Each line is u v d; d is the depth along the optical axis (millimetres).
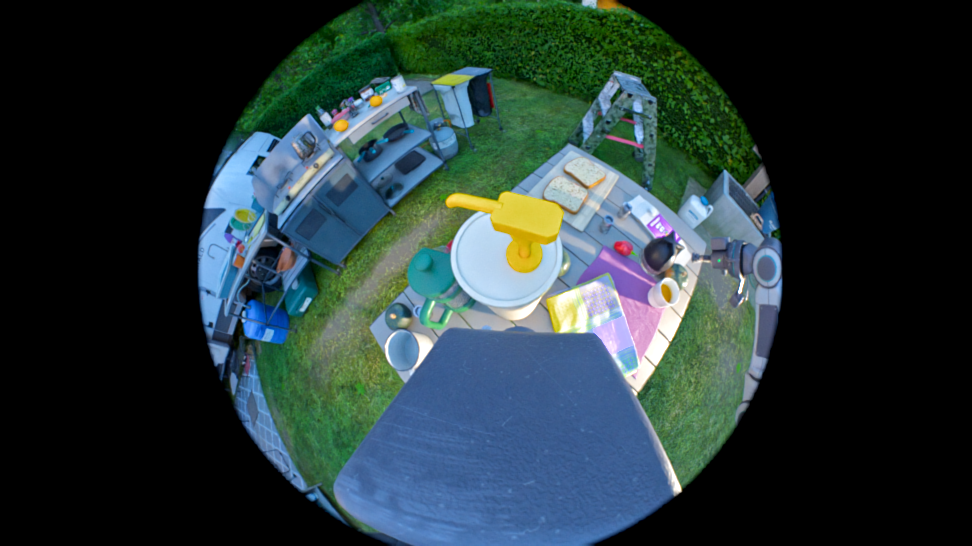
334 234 1190
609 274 420
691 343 848
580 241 486
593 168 540
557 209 153
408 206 1567
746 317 746
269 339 1122
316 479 738
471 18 1408
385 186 1554
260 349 1304
